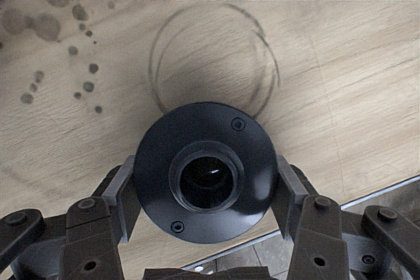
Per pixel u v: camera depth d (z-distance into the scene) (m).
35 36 0.120
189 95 0.129
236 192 0.096
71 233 0.067
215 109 0.095
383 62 0.129
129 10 0.120
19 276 0.073
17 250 0.065
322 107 0.133
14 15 0.118
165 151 0.097
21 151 0.131
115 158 0.134
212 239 0.106
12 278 0.076
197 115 0.095
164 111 0.129
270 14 0.122
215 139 0.097
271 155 0.100
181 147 0.097
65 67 0.124
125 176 0.098
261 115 0.132
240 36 0.124
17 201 0.137
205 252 0.148
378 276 0.078
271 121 0.133
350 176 0.141
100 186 0.098
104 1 0.118
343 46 0.127
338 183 0.142
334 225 0.072
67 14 0.119
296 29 0.124
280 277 1.171
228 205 0.101
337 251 0.056
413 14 0.125
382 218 0.074
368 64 0.129
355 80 0.131
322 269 0.052
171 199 0.102
